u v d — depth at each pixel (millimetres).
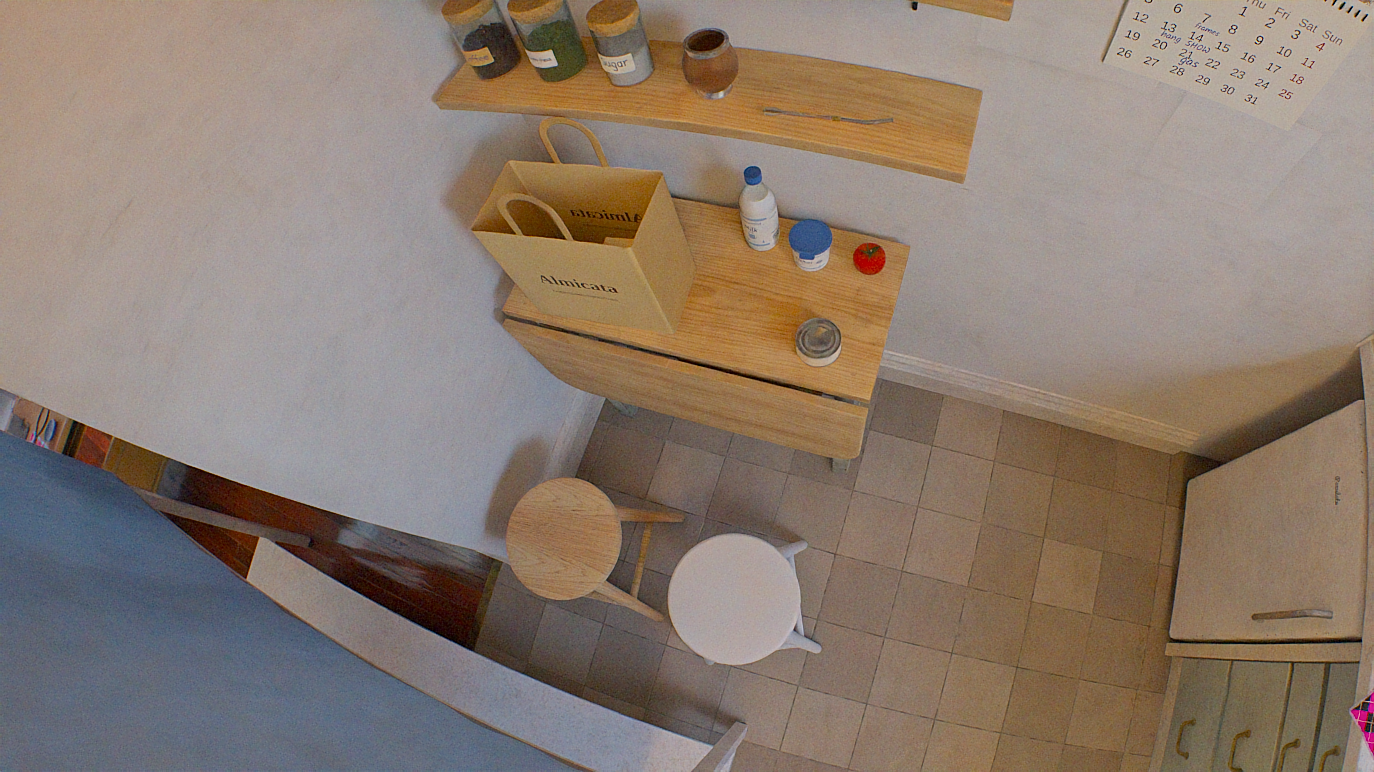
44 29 224
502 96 836
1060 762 1524
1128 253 1070
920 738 1559
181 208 481
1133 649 1631
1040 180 971
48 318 329
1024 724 1566
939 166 771
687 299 1178
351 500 927
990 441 1851
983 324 1483
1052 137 873
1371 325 974
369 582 1677
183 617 566
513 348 1361
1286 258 919
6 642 234
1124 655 1625
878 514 1777
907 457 1835
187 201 487
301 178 662
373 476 977
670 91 825
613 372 1282
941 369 1765
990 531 1758
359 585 1672
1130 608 1673
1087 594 1690
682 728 1564
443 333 1097
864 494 1797
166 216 462
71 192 322
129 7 305
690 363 1213
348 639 1400
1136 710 1568
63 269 337
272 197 622
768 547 1302
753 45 853
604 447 1842
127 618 447
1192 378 1411
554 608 1673
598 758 1329
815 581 1711
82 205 341
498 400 1351
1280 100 644
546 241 887
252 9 468
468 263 1115
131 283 436
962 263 1270
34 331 314
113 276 407
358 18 644
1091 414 1750
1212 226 925
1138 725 1552
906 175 1060
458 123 953
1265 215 852
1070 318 1341
